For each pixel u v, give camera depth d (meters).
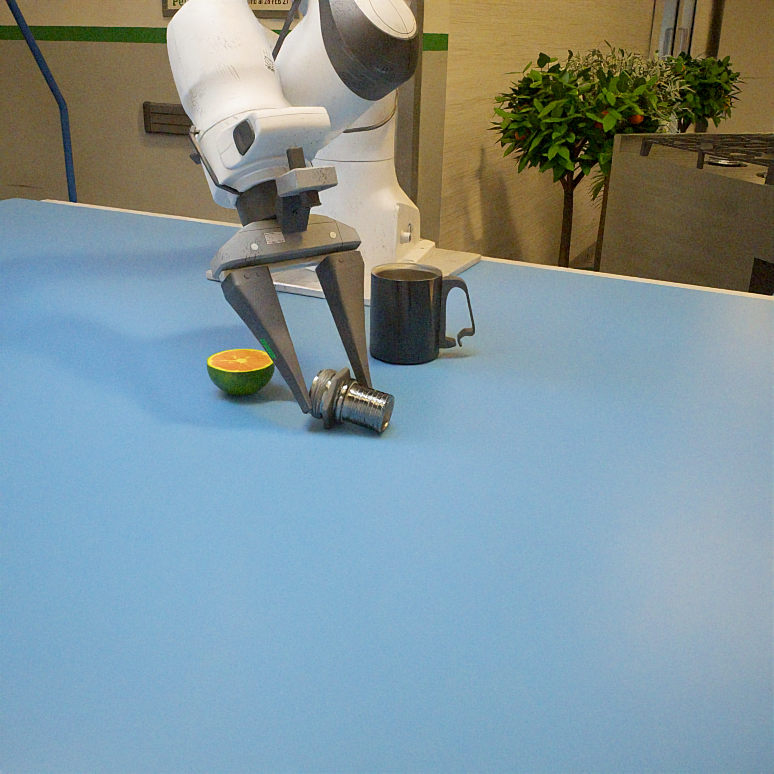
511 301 1.057
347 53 0.713
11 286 1.070
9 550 0.534
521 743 0.398
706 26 7.546
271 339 0.687
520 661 0.451
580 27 3.997
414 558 0.537
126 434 0.690
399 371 0.831
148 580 0.509
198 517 0.576
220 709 0.414
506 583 0.515
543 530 0.571
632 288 1.125
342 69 0.726
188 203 3.046
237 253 0.687
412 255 1.176
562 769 0.384
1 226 1.385
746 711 0.419
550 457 0.670
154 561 0.527
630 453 0.679
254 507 0.590
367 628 0.473
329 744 0.395
